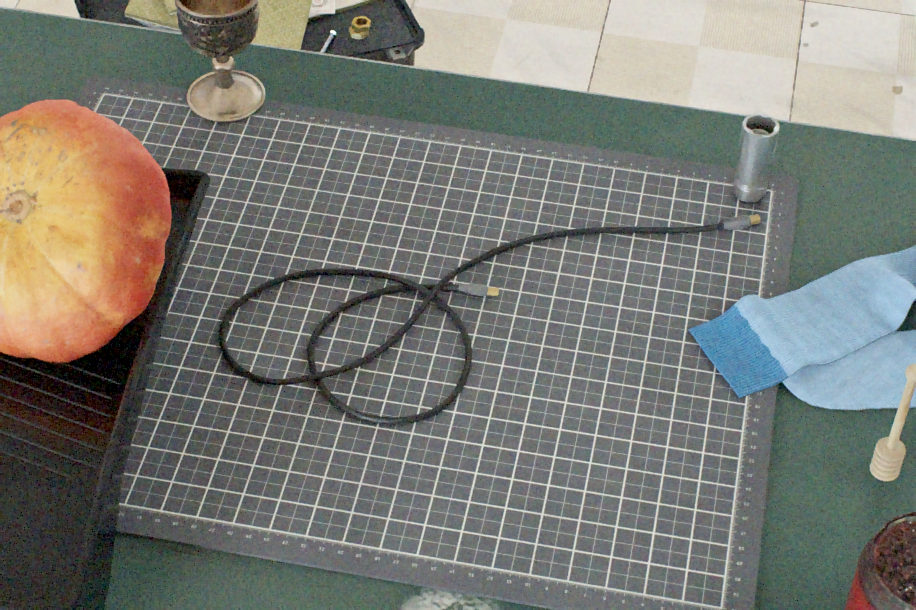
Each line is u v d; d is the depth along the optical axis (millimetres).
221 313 1382
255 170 1490
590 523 1255
